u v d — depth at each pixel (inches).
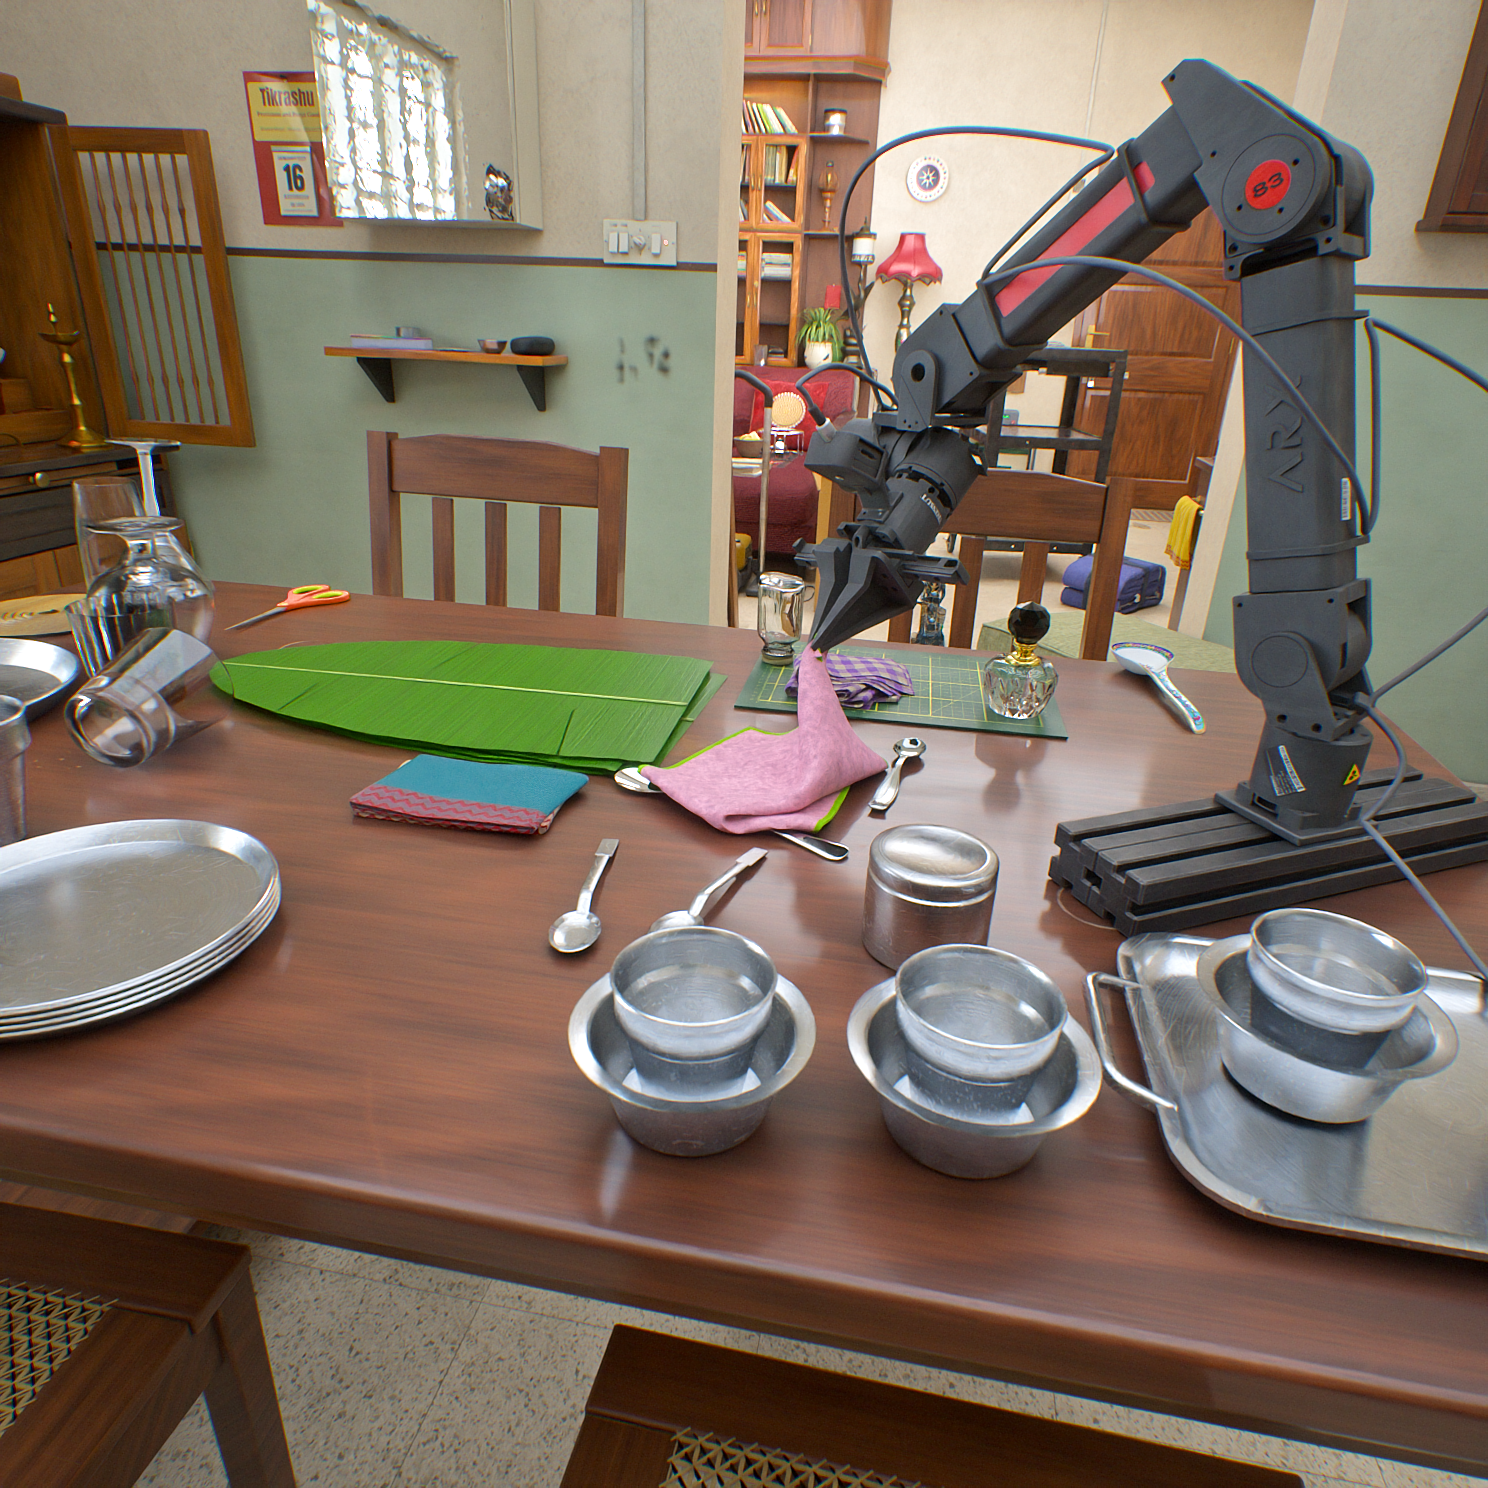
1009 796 30.02
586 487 55.28
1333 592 22.72
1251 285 22.54
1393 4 72.76
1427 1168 16.77
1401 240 78.13
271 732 32.29
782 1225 15.32
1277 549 23.54
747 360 275.23
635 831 27.00
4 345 98.79
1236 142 21.50
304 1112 17.08
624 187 86.94
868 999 17.83
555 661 38.94
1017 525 51.98
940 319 28.30
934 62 249.49
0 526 85.13
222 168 92.62
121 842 24.10
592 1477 22.81
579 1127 17.02
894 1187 16.09
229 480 104.78
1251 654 24.01
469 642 40.64
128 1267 27.31
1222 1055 18.84
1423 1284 14.80
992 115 251.53
